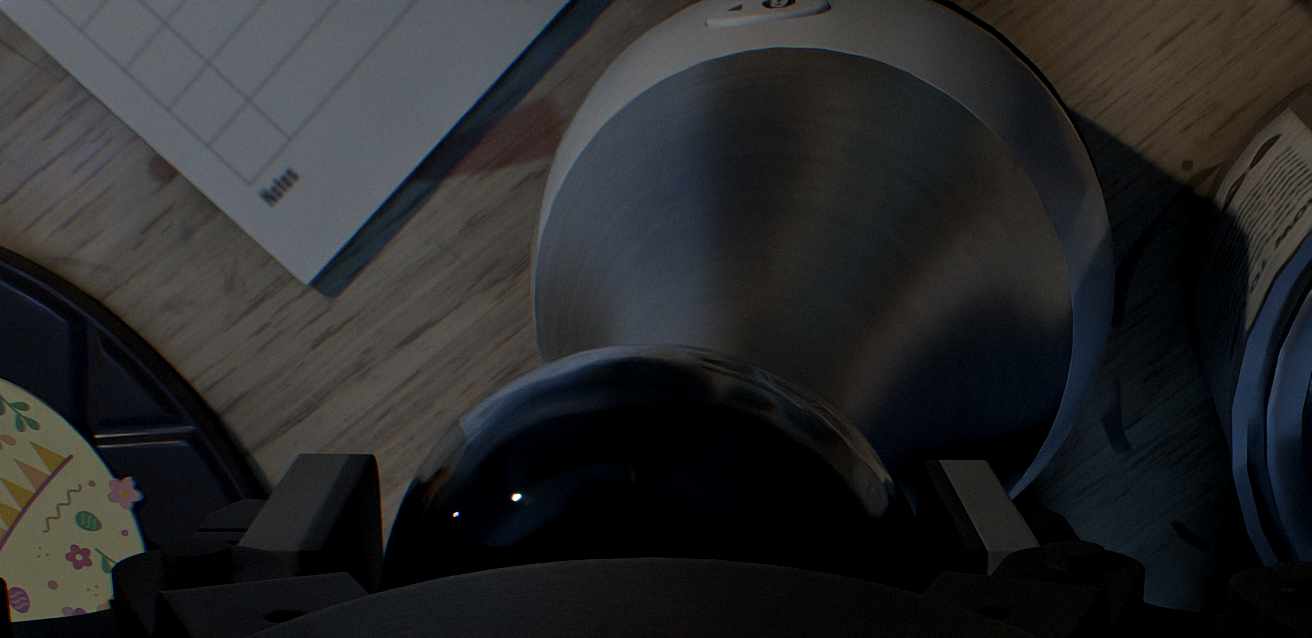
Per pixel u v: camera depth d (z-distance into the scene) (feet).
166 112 1.413
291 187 1.434
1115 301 1.489
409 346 1.492
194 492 1.496
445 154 1.439
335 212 1.441
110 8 1.387
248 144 1.422
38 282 1.445
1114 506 1.549
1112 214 1.467
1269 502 1.161
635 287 0.875
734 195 0.897
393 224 1.459
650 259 0.883
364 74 1.406
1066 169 1.074
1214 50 1.427
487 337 1.490
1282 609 0.533
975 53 1.064
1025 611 0.465
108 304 1.475
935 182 0.952
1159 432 1.528
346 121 1.418
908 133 0.964
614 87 1.040
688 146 0.939
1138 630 0.562
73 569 1.512
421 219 1.458
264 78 1.406
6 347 1.453
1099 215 1.113
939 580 0.484
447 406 1.509
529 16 1.395
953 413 0.921
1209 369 1.333
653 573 0.251
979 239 0.959
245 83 1.407
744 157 0.920
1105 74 1.431
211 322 1.482
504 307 1.483
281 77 1.406
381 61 1.403
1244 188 1.351
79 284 1.470
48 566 1.510
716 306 0.820
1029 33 1.420
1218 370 1.255
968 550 0.581
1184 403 1.520
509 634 0.230
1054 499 1.545
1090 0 1.413
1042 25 1.418
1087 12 1.415
